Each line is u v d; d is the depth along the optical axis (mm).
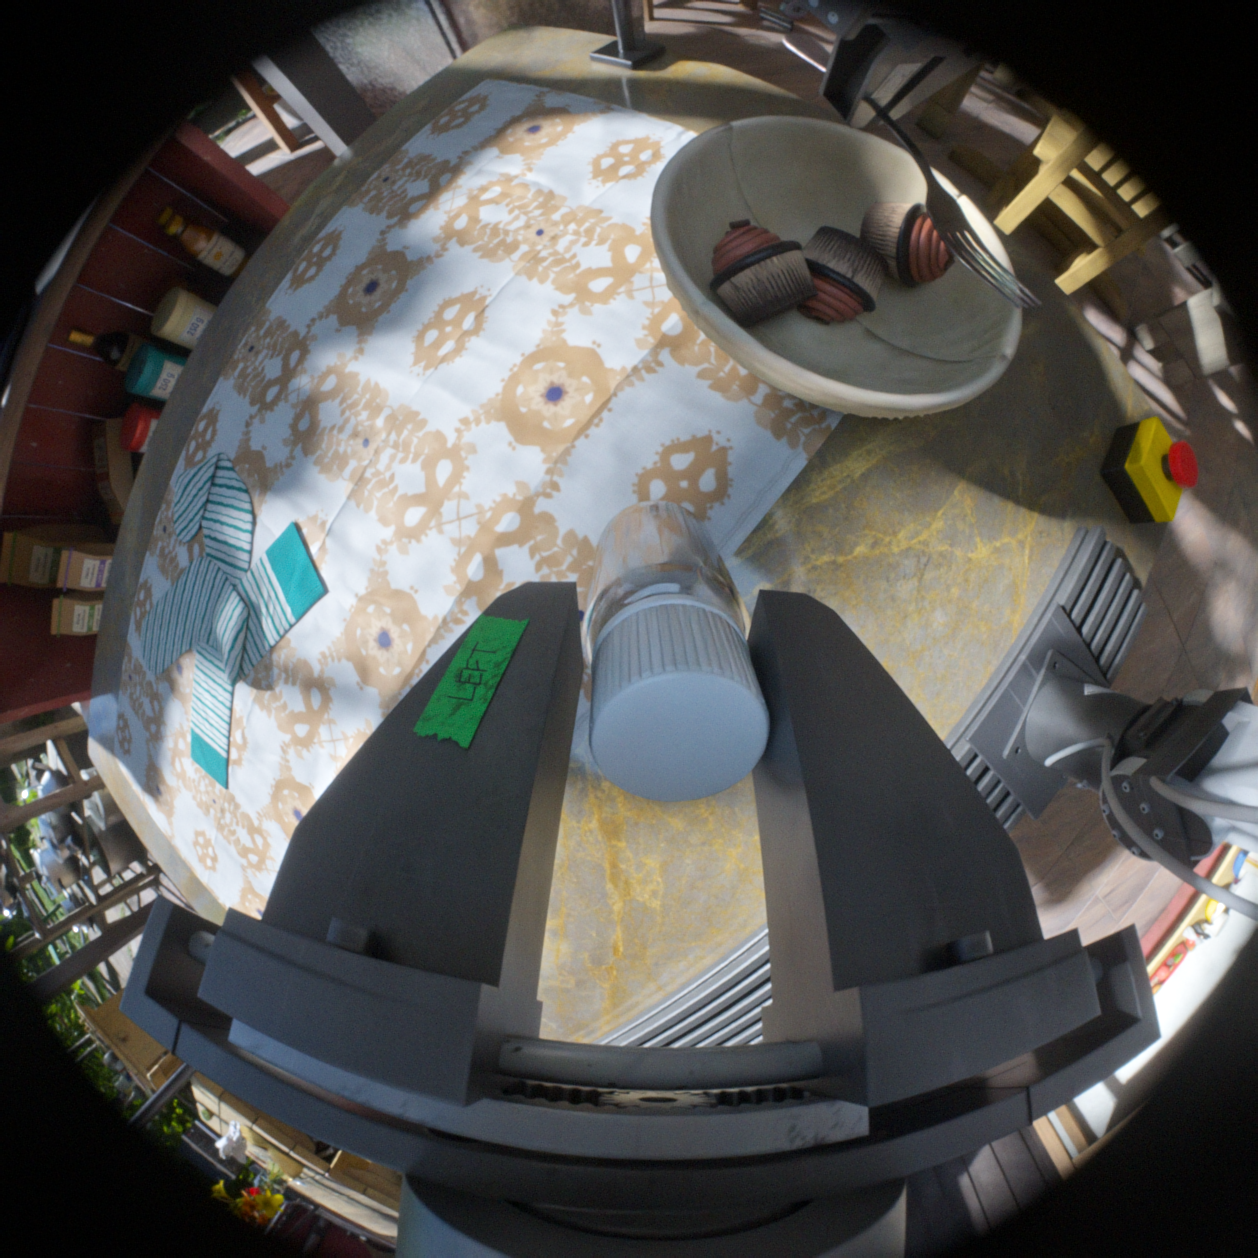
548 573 308
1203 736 104
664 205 188
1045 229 683
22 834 2098
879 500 281
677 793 83
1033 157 452
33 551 411
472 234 274
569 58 228
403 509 312
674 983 350
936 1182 906
